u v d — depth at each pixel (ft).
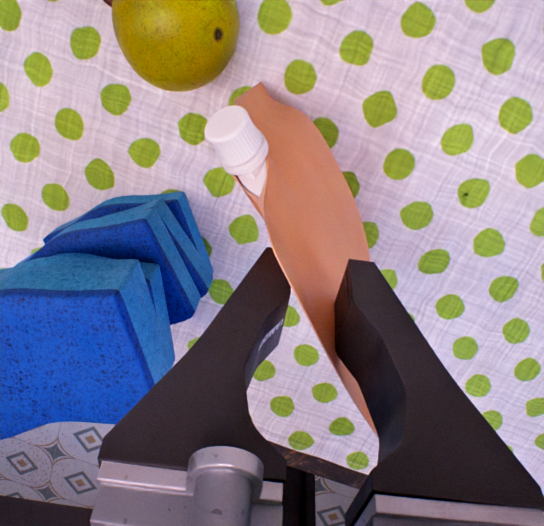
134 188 1.150
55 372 0.716
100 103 1.077
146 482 0.354
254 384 1.348
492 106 1.019
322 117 1.056
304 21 0.985
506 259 1.147
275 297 0.499
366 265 0.554
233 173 0.533
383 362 0.479
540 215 1.101
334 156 1.087
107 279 0.705
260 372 1.331
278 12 0.982
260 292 0.501
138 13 0.797
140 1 0.791
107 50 1.034
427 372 0.456
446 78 1.004
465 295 1.192
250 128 0.506
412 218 1.125
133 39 0.819
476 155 1.062
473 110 1.024
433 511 0.366
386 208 1.121
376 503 0.365
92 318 0.674
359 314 0.506
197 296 1.023
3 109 1.098
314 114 1.055
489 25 0.955
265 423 1.397
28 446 5.196
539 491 0.384
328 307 0.586
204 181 1.131
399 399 0.451
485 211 1.108
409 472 0.384
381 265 1.175
